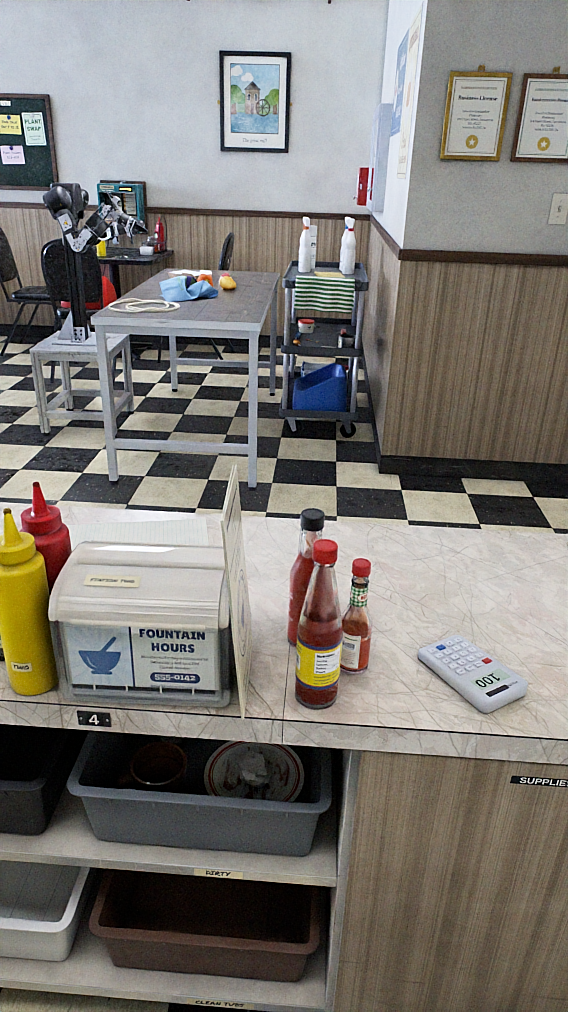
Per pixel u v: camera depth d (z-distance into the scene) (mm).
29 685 800
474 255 2845
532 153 2672
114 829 976
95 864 977
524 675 868
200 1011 1189
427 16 2506
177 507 2938
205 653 769
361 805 845
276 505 2982
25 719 815
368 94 4762
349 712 799
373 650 904
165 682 788
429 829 856
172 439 3664
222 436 3727
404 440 3243
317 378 3884
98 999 1201
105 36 4714
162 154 5018
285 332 3481
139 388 4480
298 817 930
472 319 2973
